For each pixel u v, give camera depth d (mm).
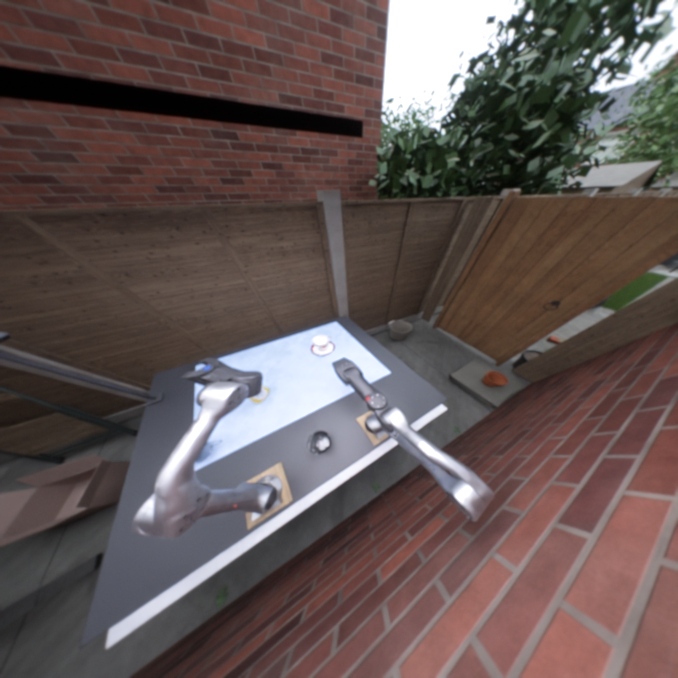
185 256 901
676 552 197
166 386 933
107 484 1078
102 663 725
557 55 2063
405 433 462
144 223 756
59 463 1263
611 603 189
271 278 1190
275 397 872
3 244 642
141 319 1021
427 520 536
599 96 1314
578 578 223
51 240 673
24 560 936
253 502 476
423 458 452
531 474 461
